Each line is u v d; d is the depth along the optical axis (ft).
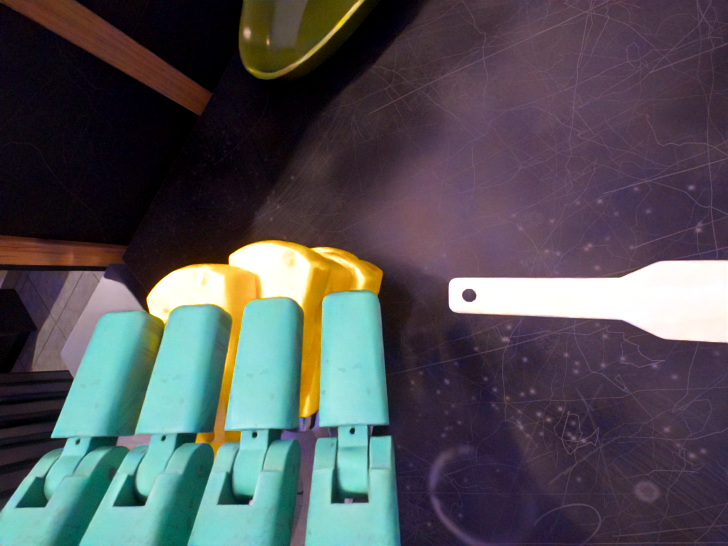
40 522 0.179
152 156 0.928
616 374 0.487
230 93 0.810
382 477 0.171
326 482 0.173
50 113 0.700
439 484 0.581
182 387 0.217
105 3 0.653
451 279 0.586
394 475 0.181
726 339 0.434
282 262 0.355
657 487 0.464
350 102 0.678
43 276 6.480
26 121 0.680
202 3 0.776
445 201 0.595
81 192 0.850
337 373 0.206
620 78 0.499
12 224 0.782
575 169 0.518
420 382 0.601
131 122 0.830
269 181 0.753
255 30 0.663
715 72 0.456
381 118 0.650
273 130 0.754
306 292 0.345
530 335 0.534
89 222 0.917
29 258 0.832
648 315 0.467
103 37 0.661
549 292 0.516
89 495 0.197
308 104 0.719
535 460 0.524
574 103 0.521
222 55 0.890
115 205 0.941
